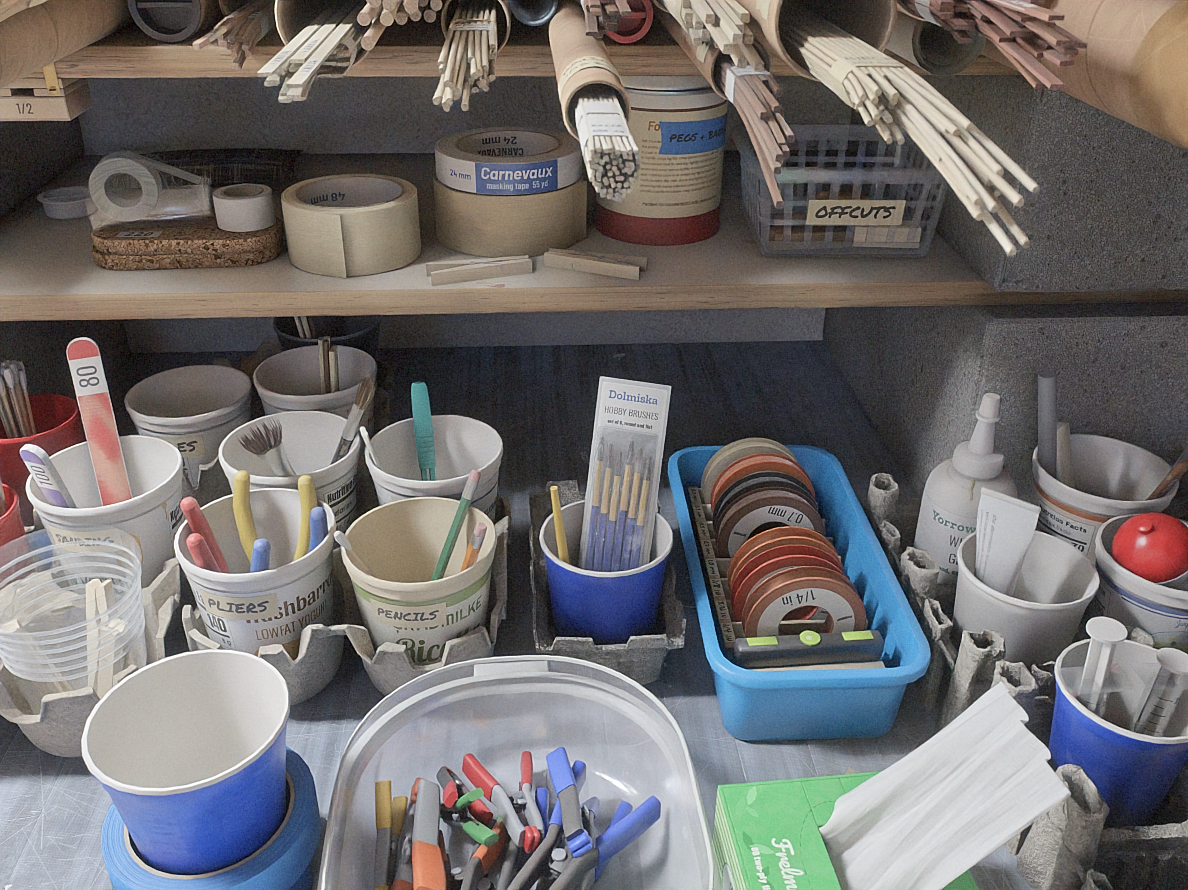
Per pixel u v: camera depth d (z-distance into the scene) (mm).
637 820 561
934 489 736
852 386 1075
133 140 1035
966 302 770
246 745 560
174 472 699
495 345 1167
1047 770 434
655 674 693
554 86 1035
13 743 651
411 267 776
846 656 653
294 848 517
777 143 421
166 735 546
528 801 580
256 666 538
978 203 305
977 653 620
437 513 705
